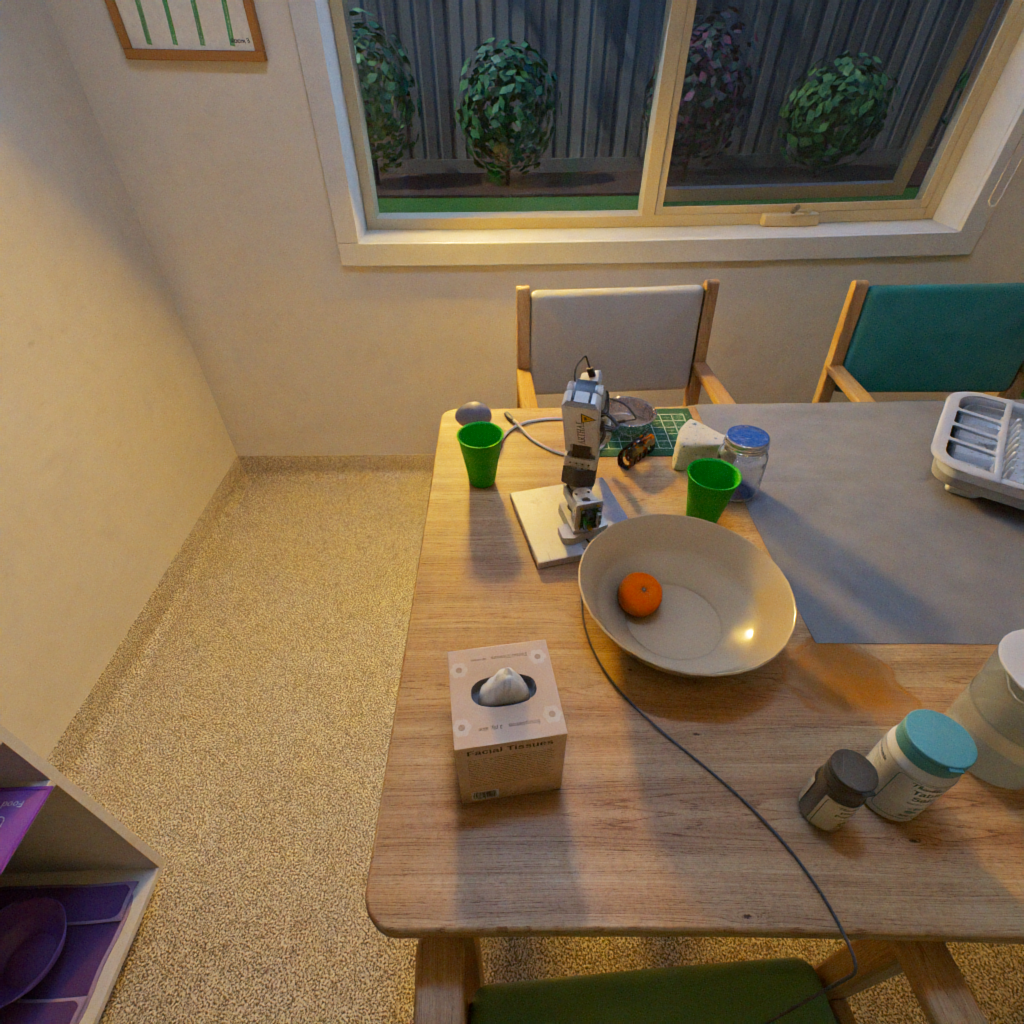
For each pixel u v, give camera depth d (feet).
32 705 4.264
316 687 5.175
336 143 5.062
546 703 1.883
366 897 1.835
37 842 3.500
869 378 5.220
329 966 3.682
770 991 2.440
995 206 5.458
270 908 3.918
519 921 1.780
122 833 3.479
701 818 1.999
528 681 1.994
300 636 5.604
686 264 5.813
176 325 6.095
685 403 5.539
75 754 4.652
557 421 3.965
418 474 7.535
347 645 5.516
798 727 2.250
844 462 3.562
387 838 1.958
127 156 5.189
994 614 2.664
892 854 1.920
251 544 6.595
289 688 5.172
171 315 6.010
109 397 5.073
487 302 6.055
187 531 6.239
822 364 6.568
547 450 3.699
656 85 5.301
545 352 5.116
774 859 1.906
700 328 5.122
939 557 2.940
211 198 5.404
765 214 5.820
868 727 2.251
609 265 5.811
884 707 2.313
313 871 4.076
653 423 3.919
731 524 3.143
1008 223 5.612
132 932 3.586
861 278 5.930
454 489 3.399
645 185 5.708
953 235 5.617
